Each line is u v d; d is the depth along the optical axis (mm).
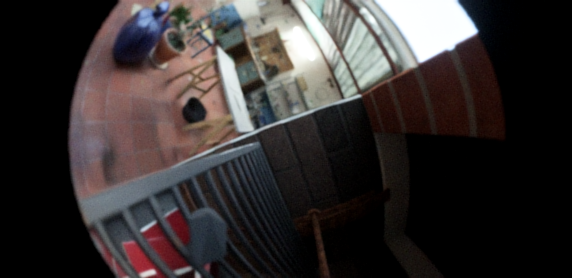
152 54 648
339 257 329
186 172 78
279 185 319
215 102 1999
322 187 312
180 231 242
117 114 350
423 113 122
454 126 67
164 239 165
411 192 290
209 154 327
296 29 2885
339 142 301
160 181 52
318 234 226
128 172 401
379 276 181
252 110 3041
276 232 192
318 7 1597
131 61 353
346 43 1641
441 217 134
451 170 124
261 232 148
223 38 2471
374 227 312
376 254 277
